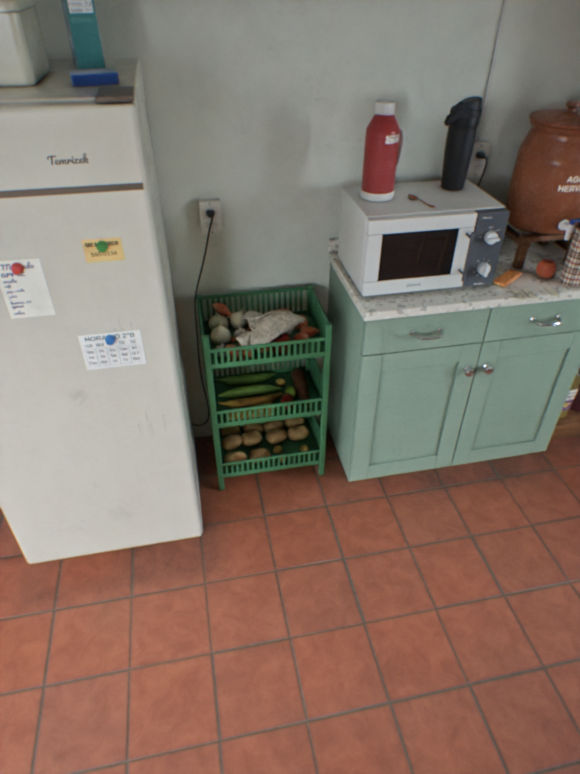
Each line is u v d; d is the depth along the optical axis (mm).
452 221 1664
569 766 1504
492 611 1857
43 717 1592
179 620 1826
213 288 2082
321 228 2024
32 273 1254
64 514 1736
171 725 1578
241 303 2090
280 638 1781
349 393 2042
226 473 2216
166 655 1735
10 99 1104
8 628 1801
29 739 1548
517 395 2107
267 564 1994
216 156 1799
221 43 1612
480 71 1805
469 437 2186
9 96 1127
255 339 1896
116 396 1505
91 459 1622
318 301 2016
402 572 1972
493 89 1849
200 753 1523
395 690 1656
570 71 1864
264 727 1575
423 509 2195
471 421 2131
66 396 1472
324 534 2099
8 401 1445
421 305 1747
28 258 1232
